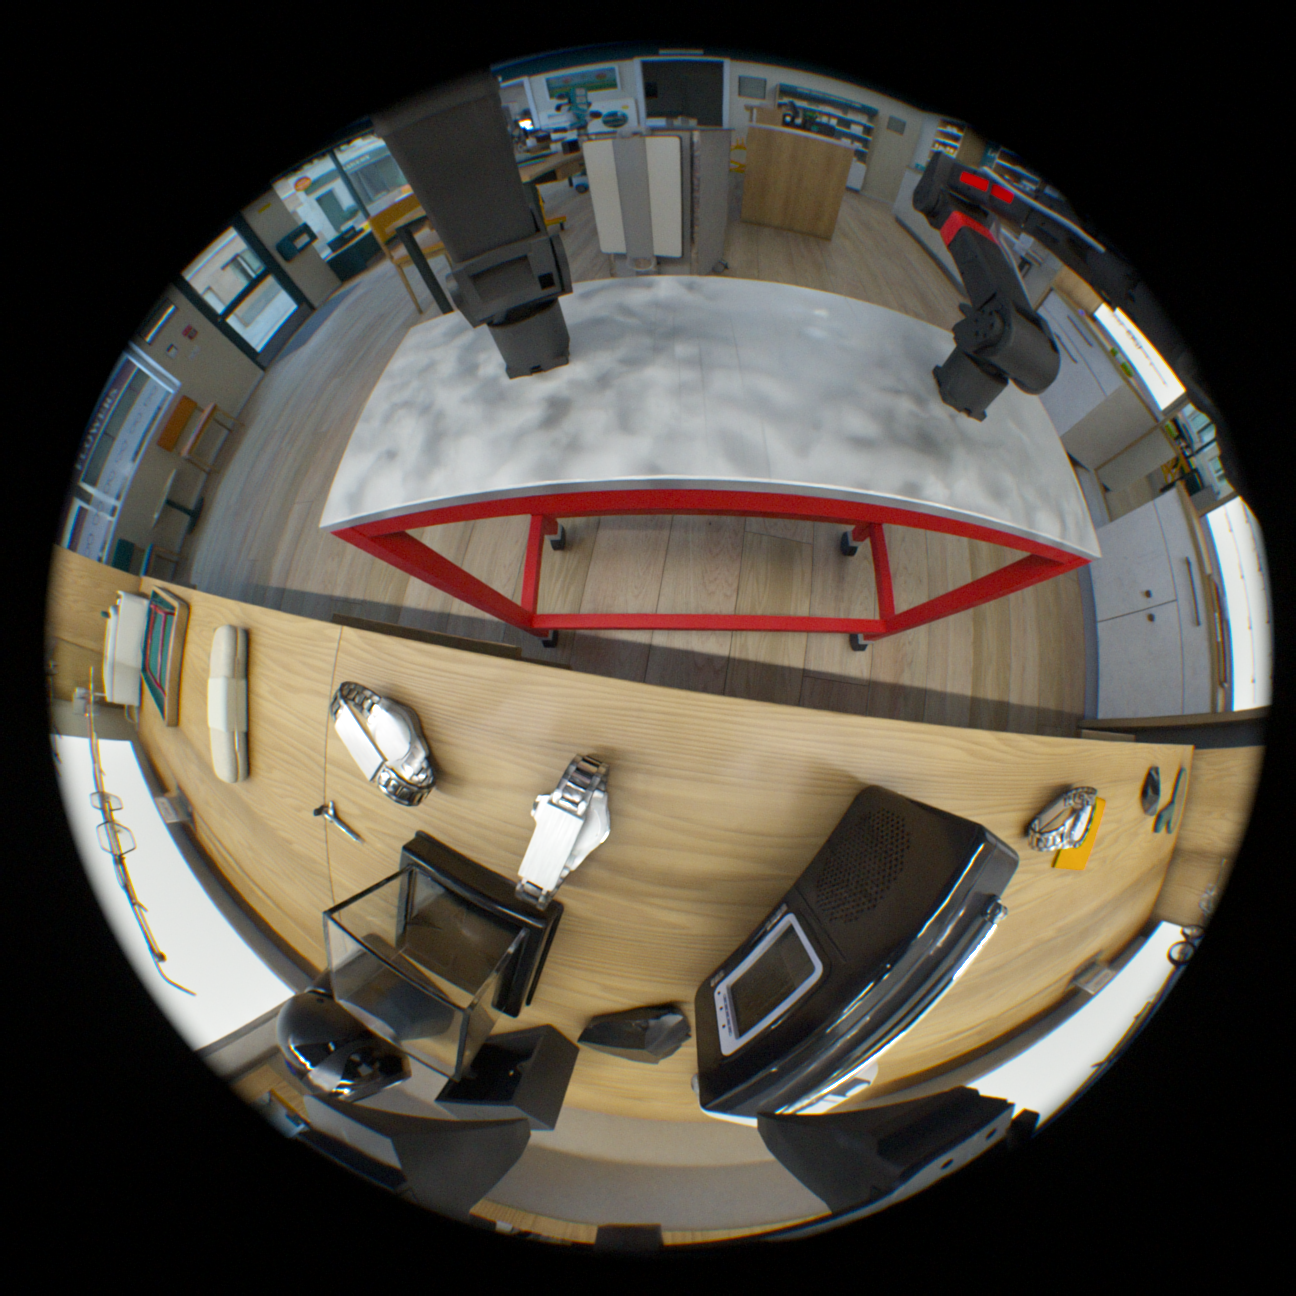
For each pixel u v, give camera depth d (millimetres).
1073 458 1003
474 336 267
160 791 205
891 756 189
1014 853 85
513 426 244
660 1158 96
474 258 114
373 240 1392
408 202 552
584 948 181
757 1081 75
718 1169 79
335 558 1058
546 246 122
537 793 195
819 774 190
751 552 985
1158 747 158
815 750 192
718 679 945
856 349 246
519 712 202
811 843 185
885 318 255
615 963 179
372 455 251
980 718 891
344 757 202
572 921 184
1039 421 234
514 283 146
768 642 951
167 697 197
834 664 937
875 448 230
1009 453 228
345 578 1042
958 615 936
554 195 1593
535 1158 75
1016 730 874
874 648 936
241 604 228
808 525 990
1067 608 914
